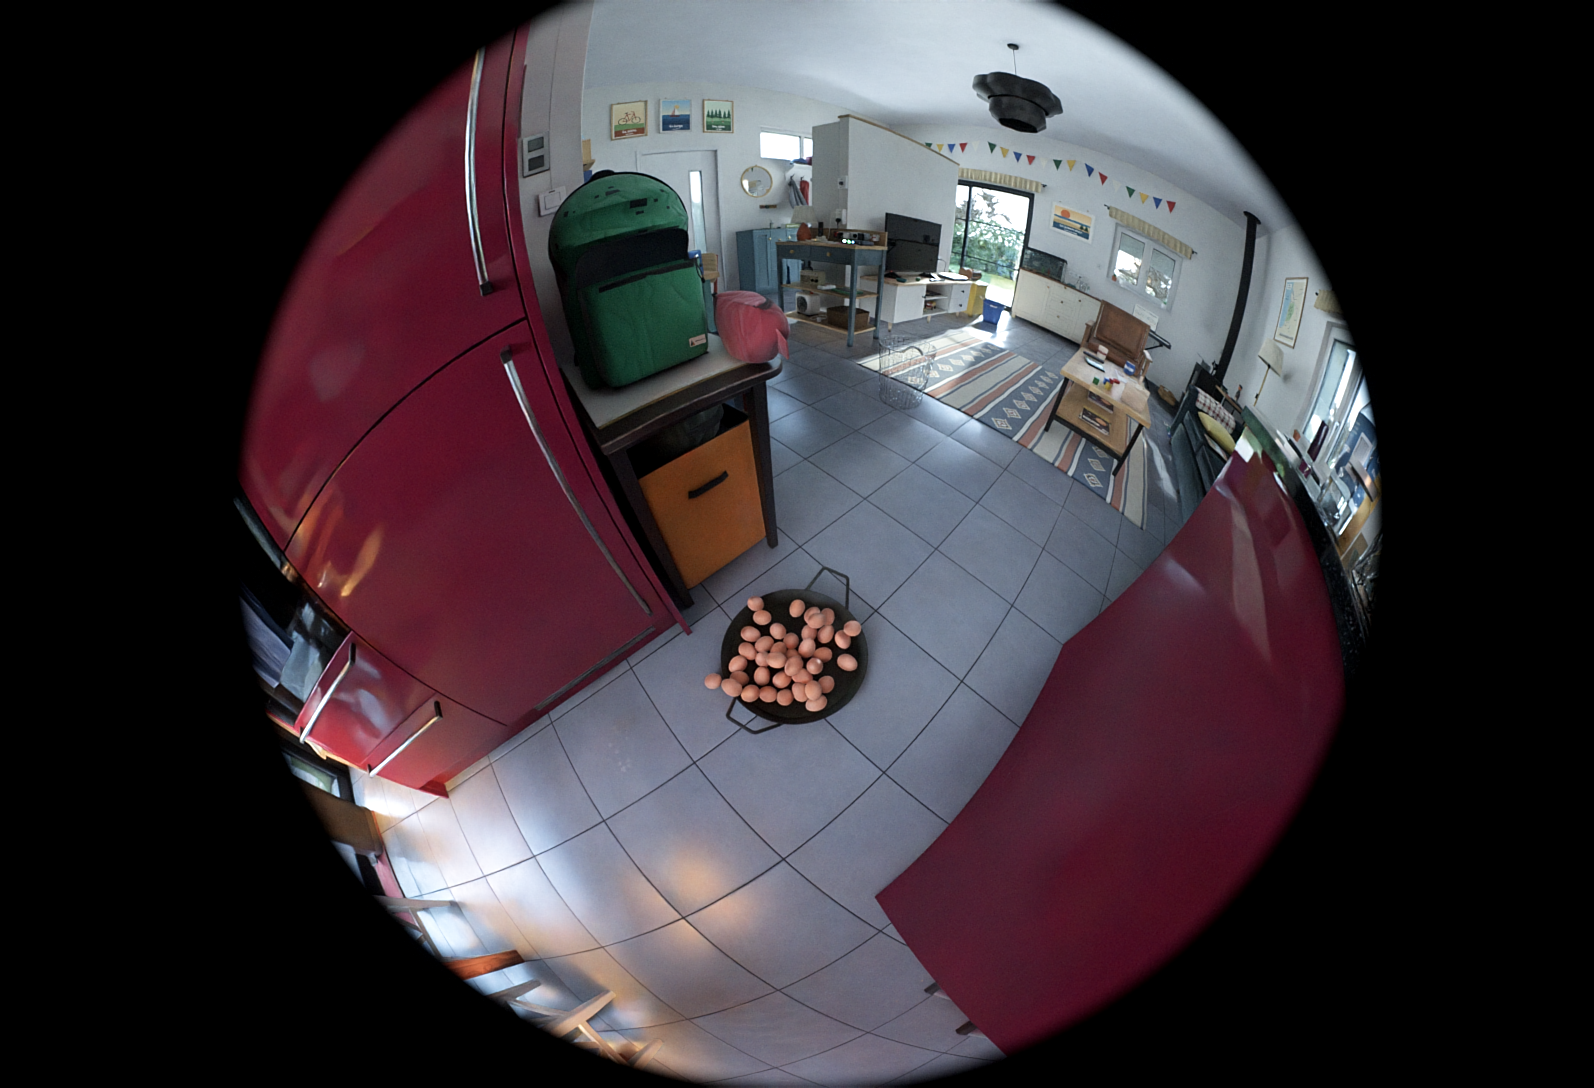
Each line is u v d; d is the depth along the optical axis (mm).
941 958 143
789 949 340
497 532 396
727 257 3510
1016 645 900
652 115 1509
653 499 768
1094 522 1238
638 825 560
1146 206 1364
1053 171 2074
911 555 1141
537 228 487
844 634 911
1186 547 399
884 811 620
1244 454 235
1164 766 163
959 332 2934
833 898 458
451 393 250
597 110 1077
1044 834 273
